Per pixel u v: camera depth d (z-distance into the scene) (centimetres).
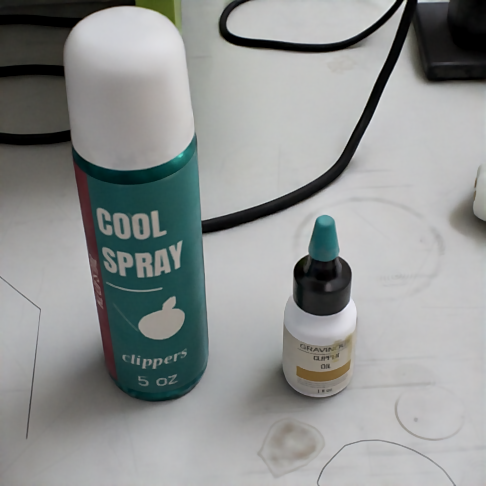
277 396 45.7
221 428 44.6
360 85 62.0
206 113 60.4
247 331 48.4
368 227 53.3
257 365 47.0
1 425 44.9
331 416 44.9
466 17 61.1
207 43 65.6
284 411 45.1
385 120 59.6
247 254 52.1
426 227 53.2
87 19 35.8
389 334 48.1
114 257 39.8
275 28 66.7
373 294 49.9
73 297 50.2
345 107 60.5
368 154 57.4
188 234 40.0
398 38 56.3
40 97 61.9
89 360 47.4
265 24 67.0
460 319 48.7
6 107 61.3
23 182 56.4
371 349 47.5
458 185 55.4
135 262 39.7
